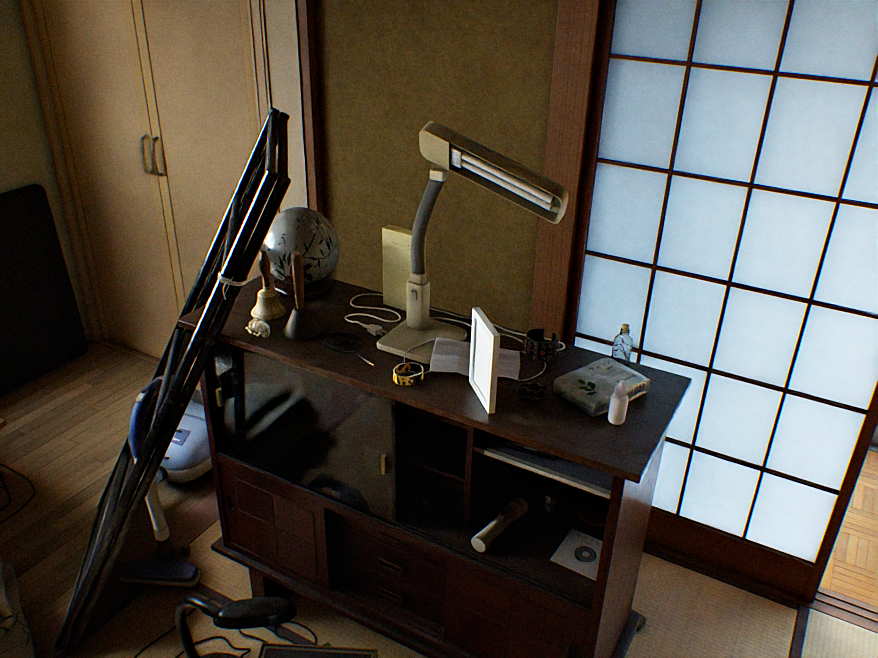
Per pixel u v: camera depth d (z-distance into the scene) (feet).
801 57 5.875
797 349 6.750
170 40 8.802
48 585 7.672
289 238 6.026
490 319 8.289
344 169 8.433
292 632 7.248
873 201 6.033
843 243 6.264
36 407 10.341
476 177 5.165
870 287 6.299
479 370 5.095
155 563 7.771
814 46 5.804
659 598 7.710
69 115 10.203
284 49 8.001
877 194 5.999
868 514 8.860
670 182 6.725
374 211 8.465
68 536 8.267
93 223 10.897
